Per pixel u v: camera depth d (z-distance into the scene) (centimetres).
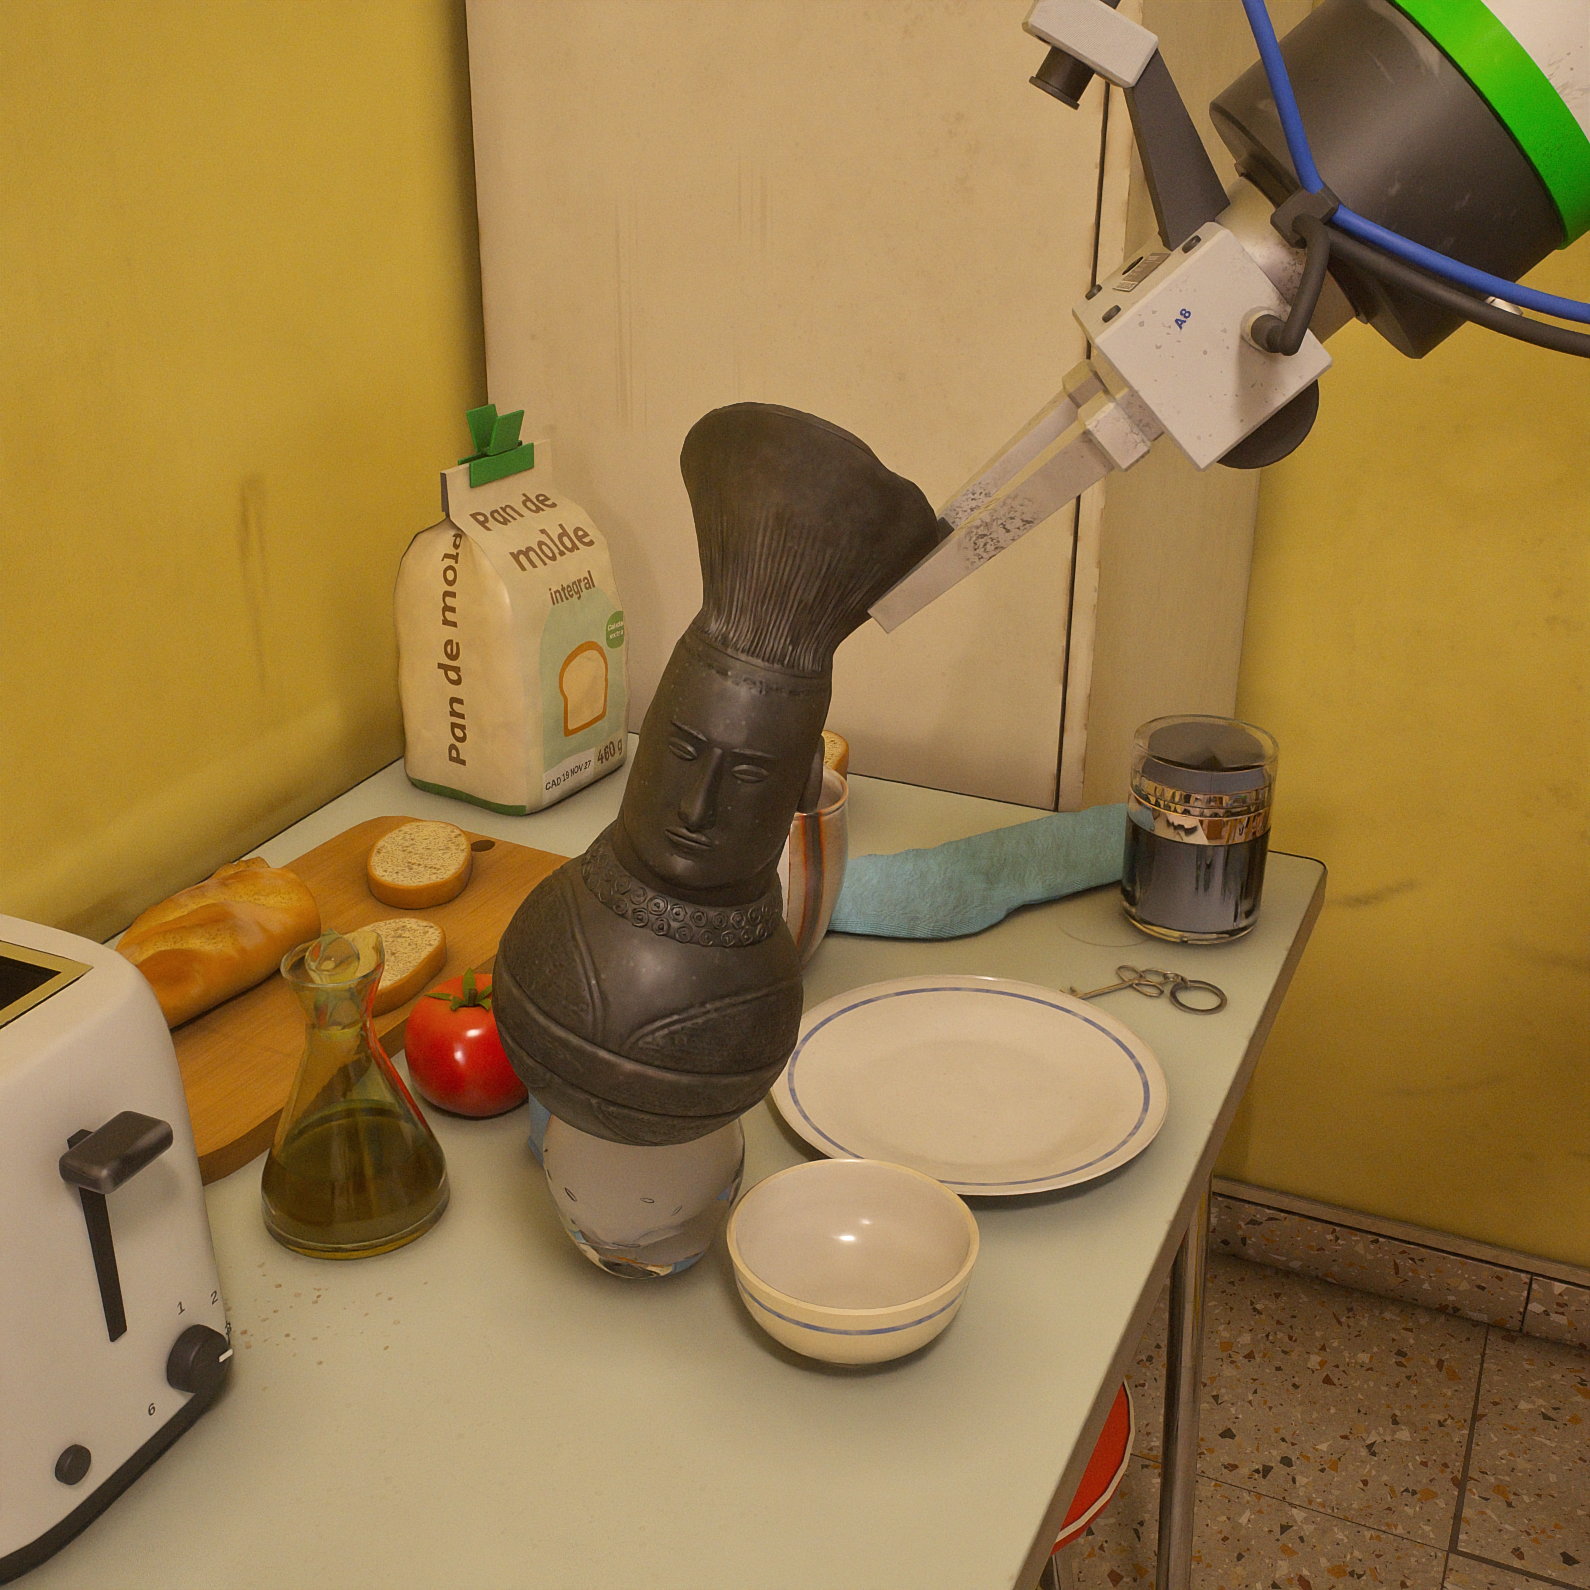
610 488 133.2
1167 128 56.5
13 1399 63.7
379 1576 66.7
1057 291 115.4
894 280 119.3
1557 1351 187.7
